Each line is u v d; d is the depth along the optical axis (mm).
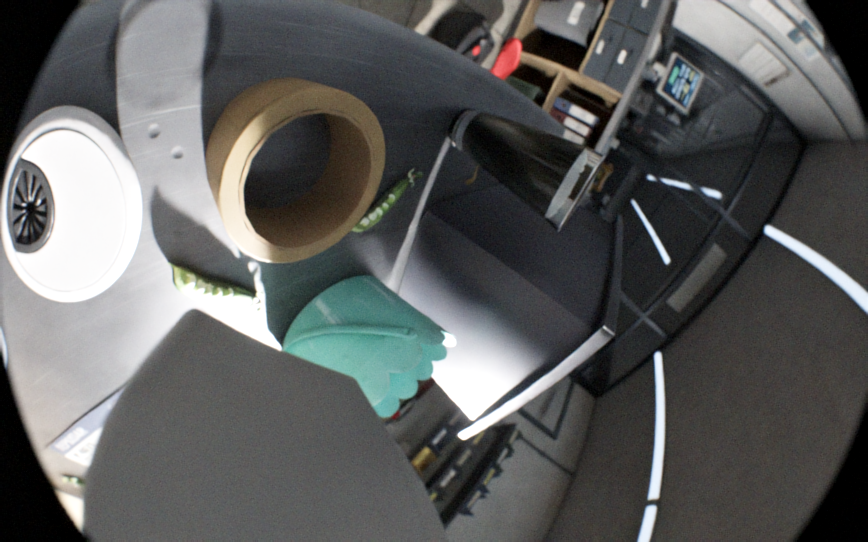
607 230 448
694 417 951
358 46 123
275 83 92
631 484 1020
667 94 1100
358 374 208
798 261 551
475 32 1010
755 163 902
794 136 527
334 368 213
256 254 115
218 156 80
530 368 277
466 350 341
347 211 158
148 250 88
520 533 1202
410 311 275
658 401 1367
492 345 306
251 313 188
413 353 223
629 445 1361
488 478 1315
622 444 1445
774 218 881
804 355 332
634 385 1910
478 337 317
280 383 52
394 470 54
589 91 1411
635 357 2248
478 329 313
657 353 1814
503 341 292
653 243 3828
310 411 52
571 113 1420
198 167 95
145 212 78
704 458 658
